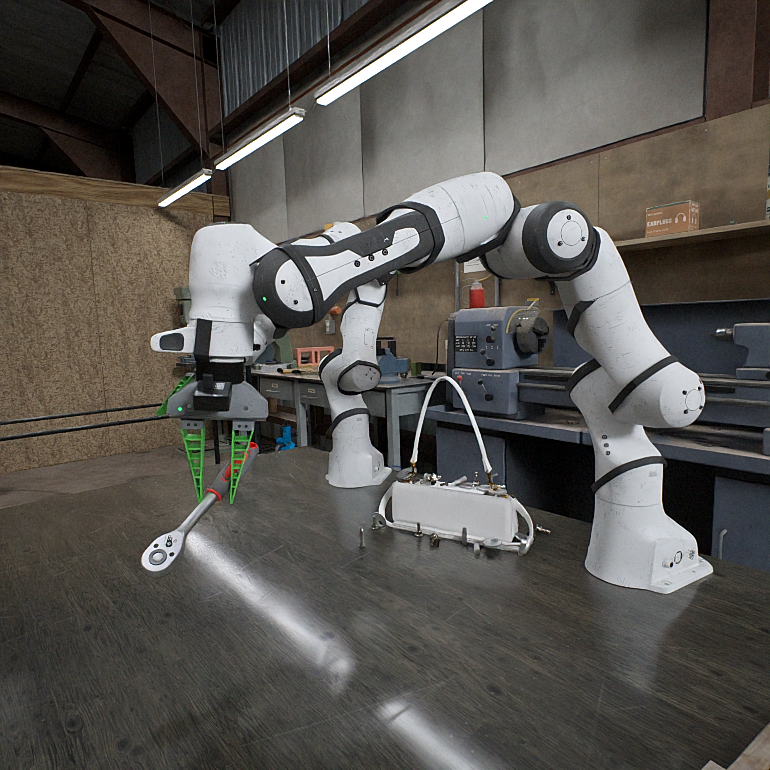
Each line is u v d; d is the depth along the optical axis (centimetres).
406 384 259.4
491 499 109.2
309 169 435.0
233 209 566.6
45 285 471.9
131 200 511.9
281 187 481.6
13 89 750.6
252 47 502.6
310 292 62.2
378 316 152.3
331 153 408.9
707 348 196.7
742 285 195.9
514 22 274.5
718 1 193.1
